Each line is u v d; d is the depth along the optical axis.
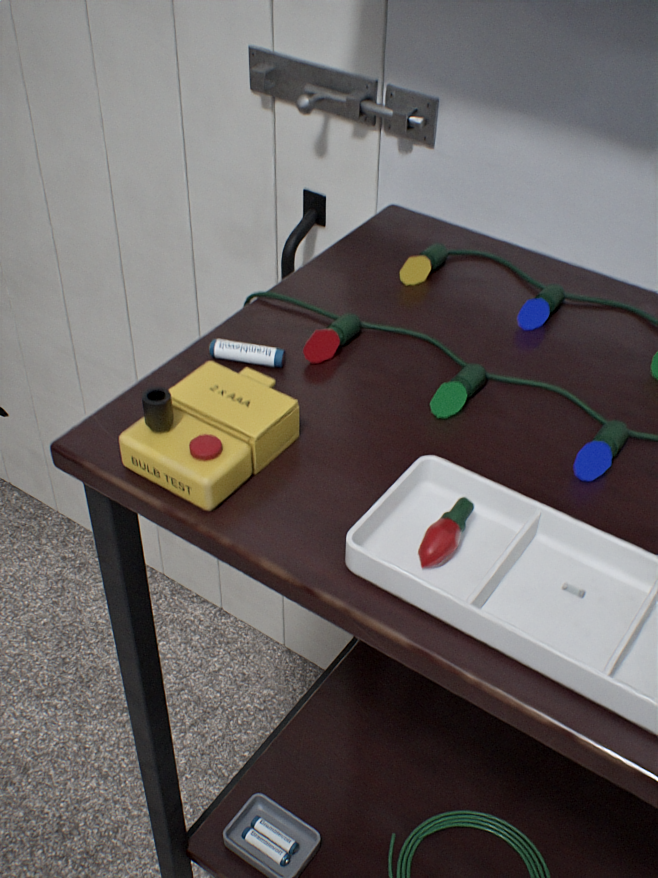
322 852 0.815
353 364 0.577
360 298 0.631
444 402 0.530
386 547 0.465
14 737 1.131
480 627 0.418
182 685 1.189
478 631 0.421
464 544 0.467
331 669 0.970
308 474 0.505
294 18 0.721
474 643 0.426
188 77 0.811
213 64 0.788
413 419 0.540
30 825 1.051
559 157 0.656
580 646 0.423
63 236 1.030
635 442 0.529
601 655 0.420
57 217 1.019
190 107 0.828
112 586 0.590
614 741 0.391
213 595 1.257
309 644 1.184
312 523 0.479
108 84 0.870
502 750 0.890
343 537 0.472
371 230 0.698
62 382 1.191
